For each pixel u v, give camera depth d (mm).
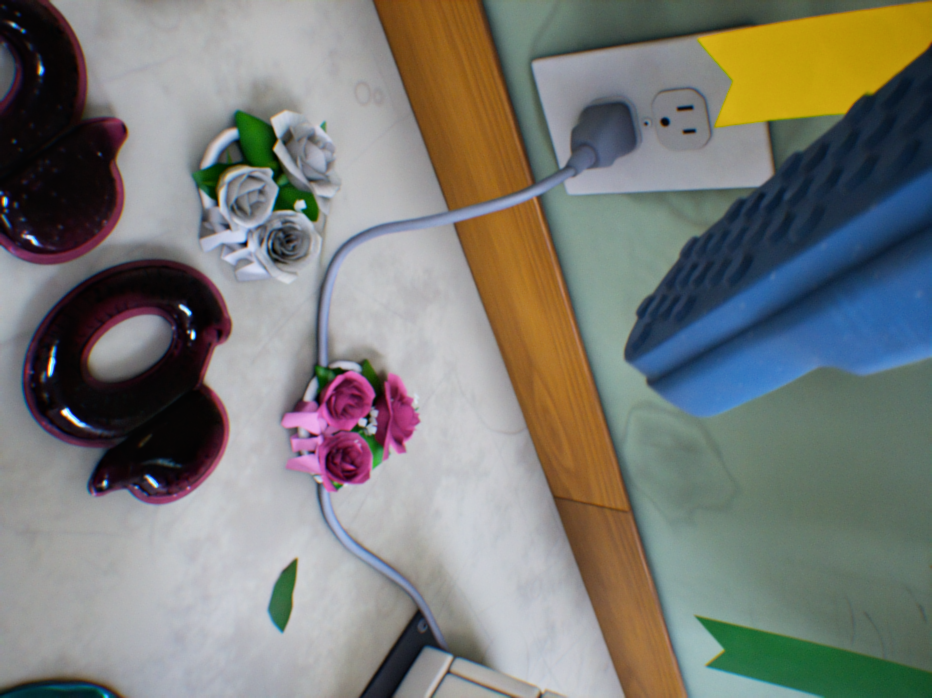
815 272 56
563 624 707
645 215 474
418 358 524
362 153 472
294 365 439
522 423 633
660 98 418
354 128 466
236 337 406
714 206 447
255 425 419
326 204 411
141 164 359
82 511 346
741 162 417
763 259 61
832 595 586
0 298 315
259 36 408
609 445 601
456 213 406
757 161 412
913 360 57
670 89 413
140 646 372
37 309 326
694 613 688
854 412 481
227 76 394
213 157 383
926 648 569
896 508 508
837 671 325
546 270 527
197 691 399
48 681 338
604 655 778
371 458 447
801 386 489
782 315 60
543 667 682
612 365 561
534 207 501
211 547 401
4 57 311
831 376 474
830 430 498
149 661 377
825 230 53
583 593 735
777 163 414
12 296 318
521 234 520
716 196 443
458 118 490
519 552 640
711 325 67
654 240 481
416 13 460
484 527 598
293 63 427
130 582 366
